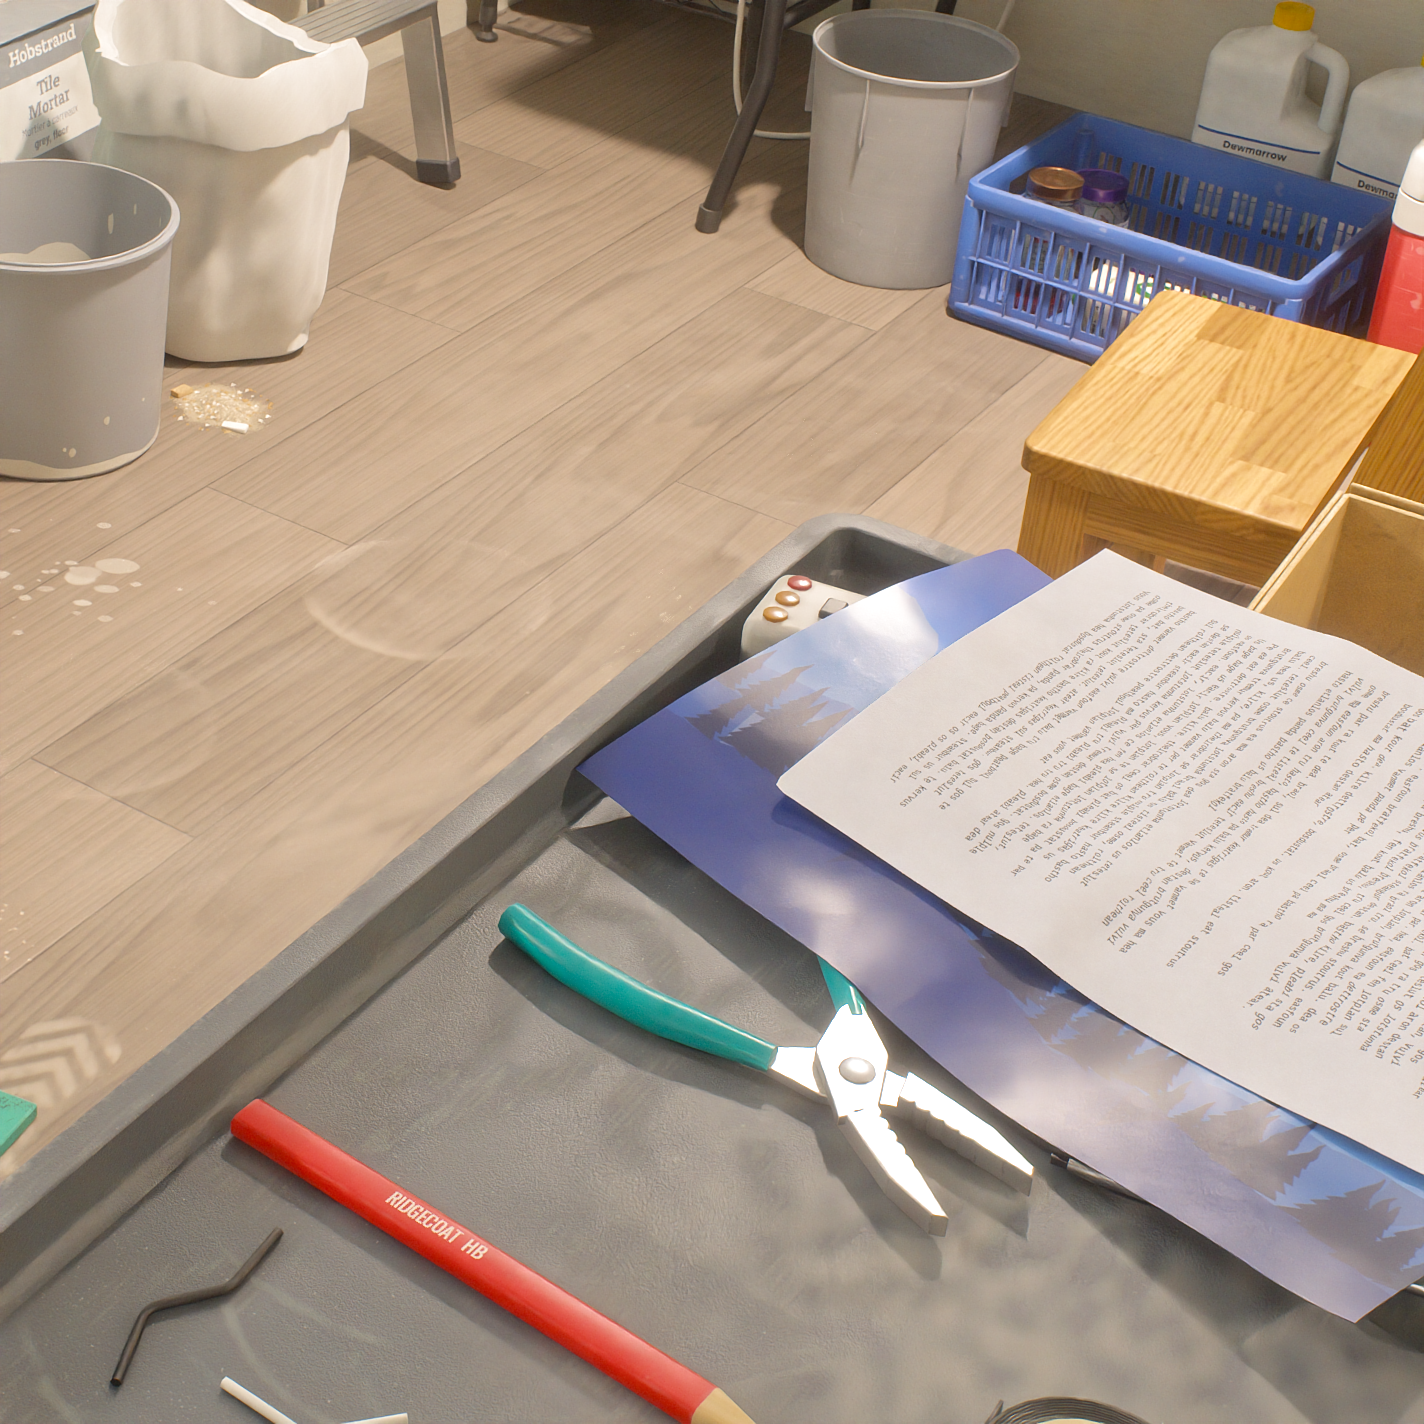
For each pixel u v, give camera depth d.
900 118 3.121
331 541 2.664
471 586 2.609
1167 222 3.468
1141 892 0.849
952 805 0.871
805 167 3.550
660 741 0.894
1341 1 3.527
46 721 2.373
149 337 2.710
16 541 2.626
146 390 2.742
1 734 2.352
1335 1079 0.791
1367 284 3.151
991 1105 0.784
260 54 2.974
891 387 3.026
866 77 3.109
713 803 0.873
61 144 3.085
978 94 3.121
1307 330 2.536
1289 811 0.895
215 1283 0.707
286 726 2.389
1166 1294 0.726
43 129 3.047
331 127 2.872
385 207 3.357
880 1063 0.781
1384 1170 0.764
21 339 2.633
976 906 0.839
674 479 2.815
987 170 3.139
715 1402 0.675
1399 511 1.781
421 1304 0.705
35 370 2.652
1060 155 3.292
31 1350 0.684
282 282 2.903
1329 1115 0.779
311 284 2.935
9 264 2.589
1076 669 0.944
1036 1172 0.762
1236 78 3.396
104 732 2.364
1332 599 1.831
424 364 3.001
